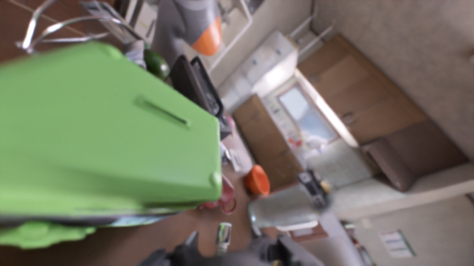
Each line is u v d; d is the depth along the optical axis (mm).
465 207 1221
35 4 556
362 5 1150
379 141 1351
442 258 1294
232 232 275
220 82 2395
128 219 98
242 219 323
